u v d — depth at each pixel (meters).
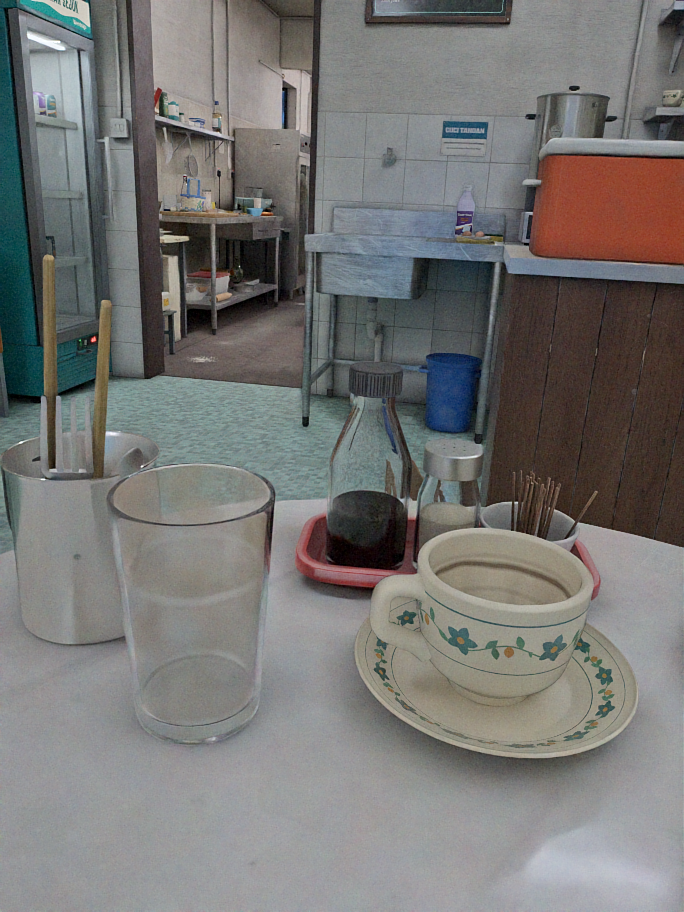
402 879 0.268
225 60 6.844
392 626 0.348
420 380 3.752
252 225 5.942
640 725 0.356
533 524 0.467
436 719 0.336
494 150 3.336
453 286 3.568
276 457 2.910
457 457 0.447
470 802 0.305
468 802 0.305
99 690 0.363
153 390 3.821
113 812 0.292
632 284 1.439
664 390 1.492
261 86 7.953
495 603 0.312
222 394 3.805
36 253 3.214
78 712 0.347
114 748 0.325
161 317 4.117
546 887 0.268
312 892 0.262
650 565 0.520
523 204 3.386
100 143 3.680
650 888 0.269
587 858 0.281
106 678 0.372
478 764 0.326
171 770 0.314
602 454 1.560
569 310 1.478
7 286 3.293
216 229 6.014
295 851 0.278
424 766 0.323
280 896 0.260
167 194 5.901
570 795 0.311
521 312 1.497
